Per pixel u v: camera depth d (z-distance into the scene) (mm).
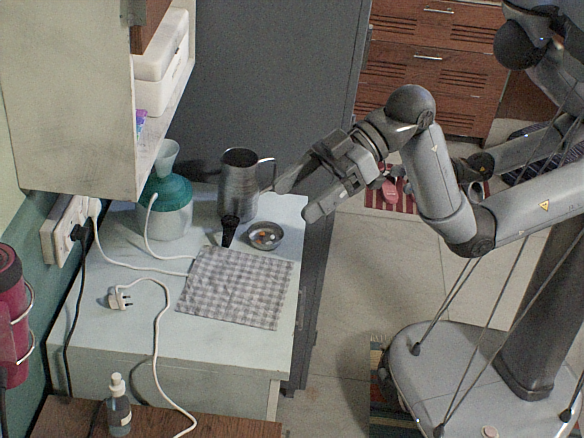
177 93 1370
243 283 1470
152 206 1485
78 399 1358
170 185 1498
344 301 2680
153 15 1008
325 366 2429
